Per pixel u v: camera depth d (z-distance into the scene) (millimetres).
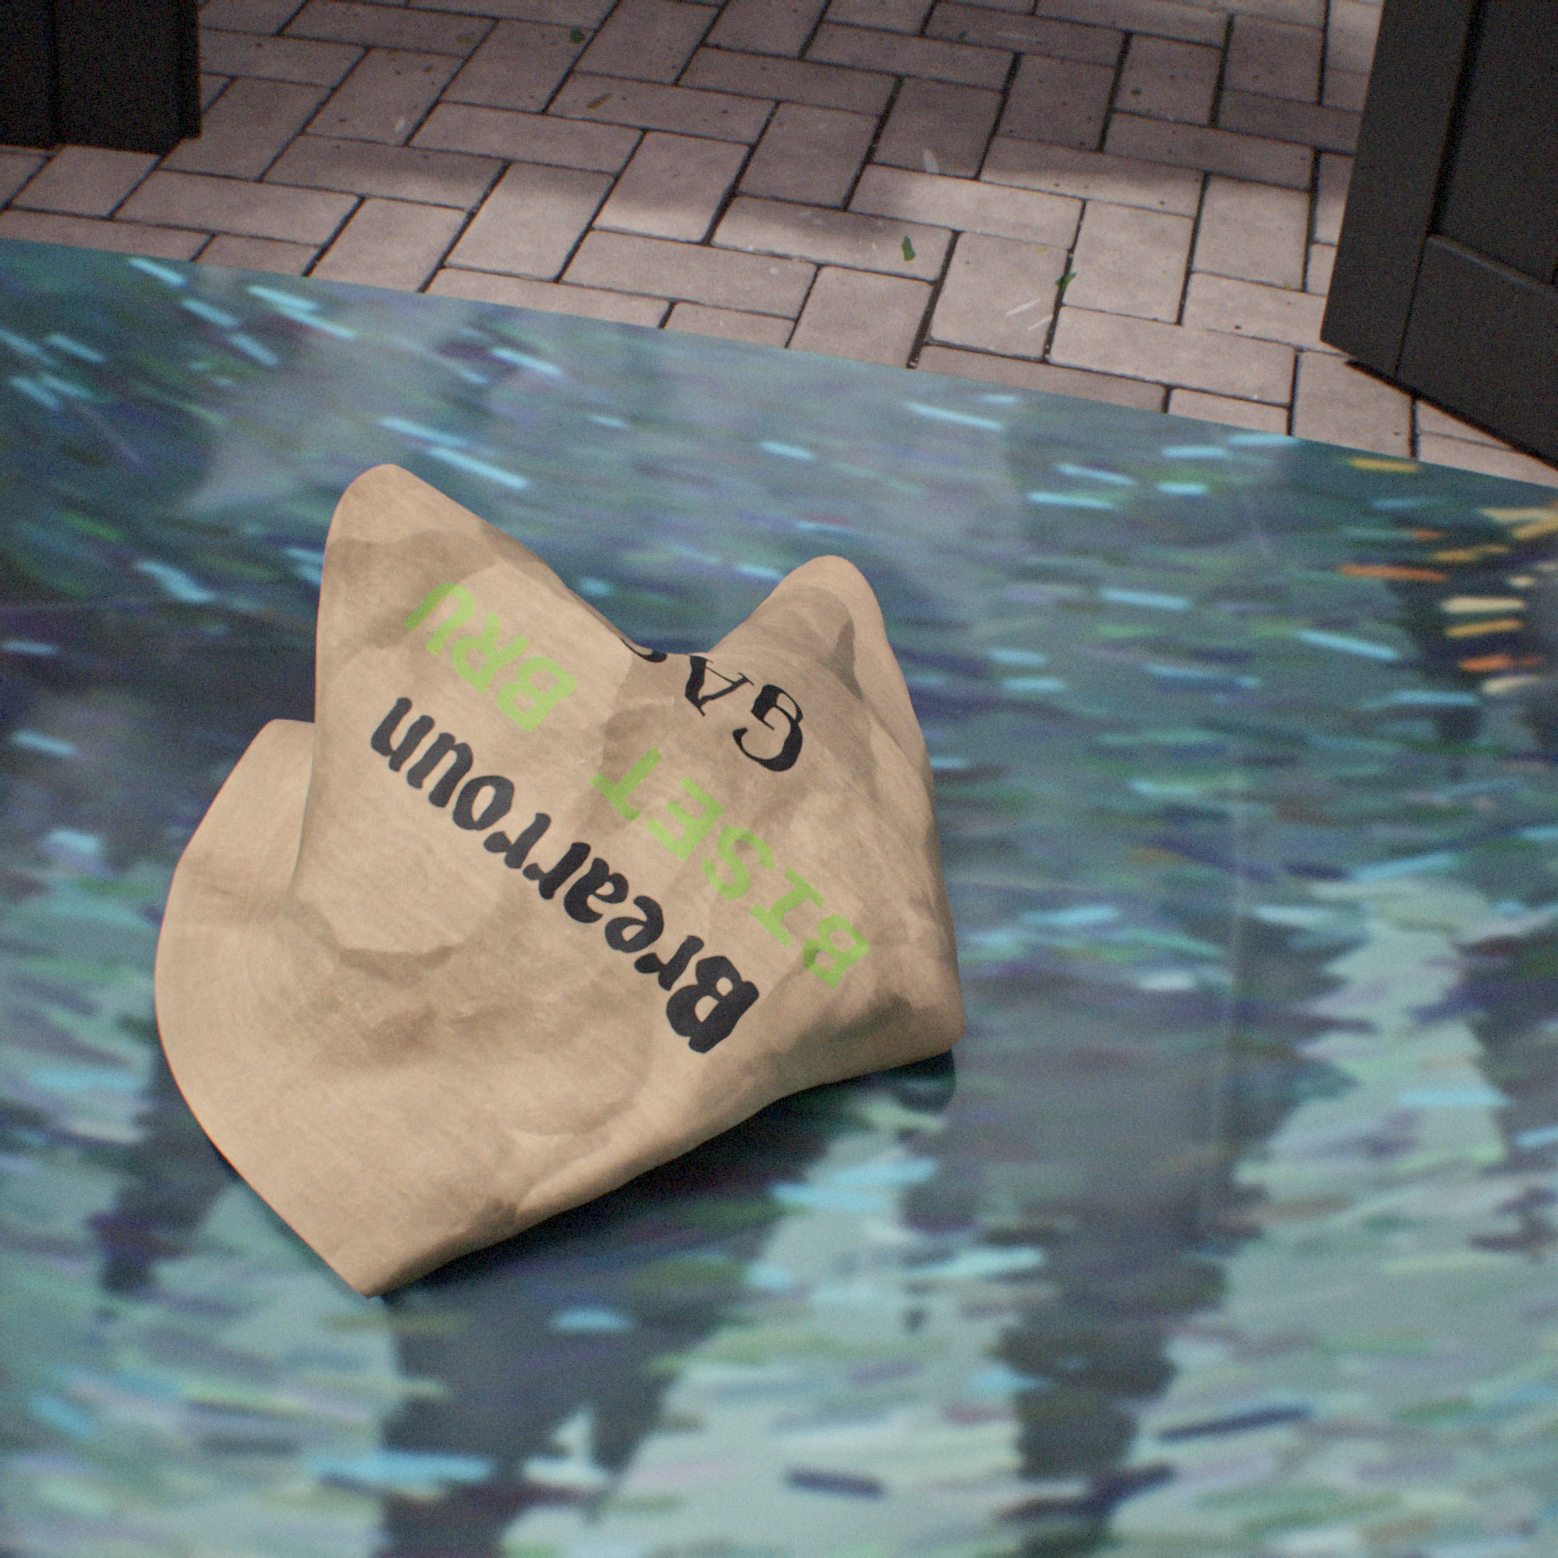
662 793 582
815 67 2697
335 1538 504
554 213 2416
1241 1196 590
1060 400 836
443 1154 558
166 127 2444
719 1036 570
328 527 757
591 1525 512
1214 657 740
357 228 2375
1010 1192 587
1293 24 2900
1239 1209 587
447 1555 504
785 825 590
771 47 2727
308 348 829
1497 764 714
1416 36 2089
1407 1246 582
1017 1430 537
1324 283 2430
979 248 2422
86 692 693
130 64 2405
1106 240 2456
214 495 765
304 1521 507
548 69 2651
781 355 844
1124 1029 628
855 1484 524
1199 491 803
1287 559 780
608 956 570
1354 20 2925
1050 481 801
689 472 790
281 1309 546
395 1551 504
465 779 577
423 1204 551
